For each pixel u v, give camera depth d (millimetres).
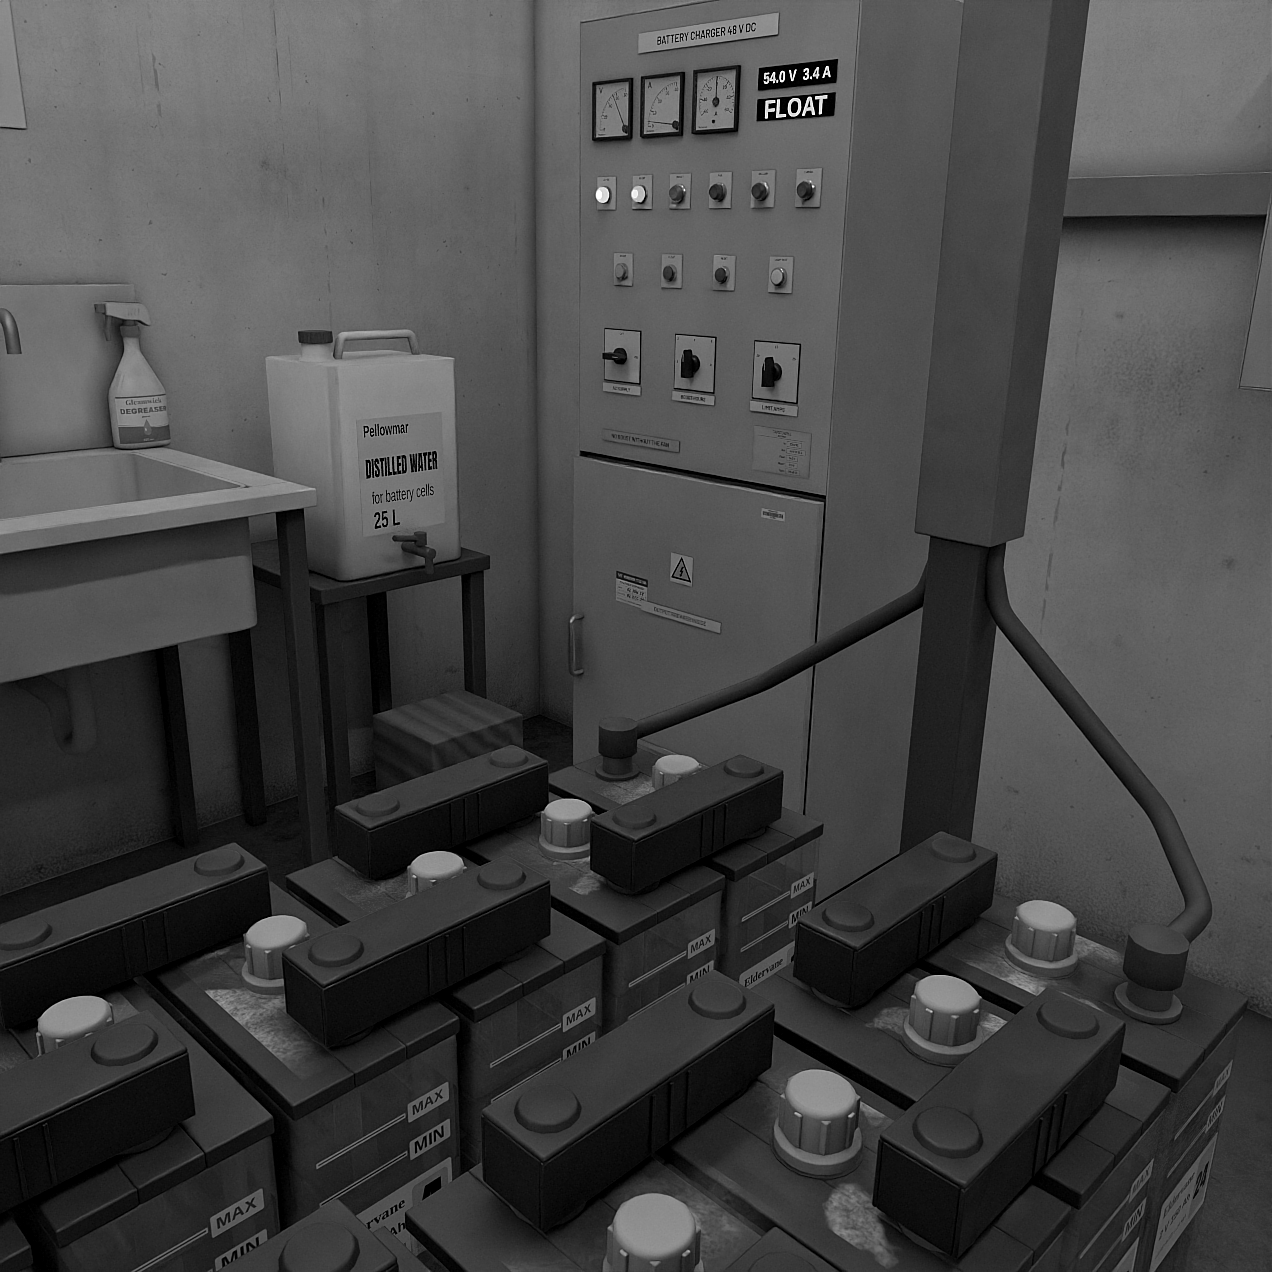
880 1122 582
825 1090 556
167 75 2223
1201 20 1796
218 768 2636
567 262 2860
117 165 2197
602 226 2168
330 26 2425
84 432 2244
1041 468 2125
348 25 2451
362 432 2193
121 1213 531
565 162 2795
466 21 2645
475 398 2903
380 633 2772
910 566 2181
